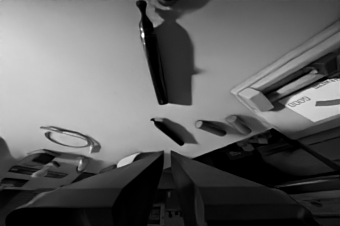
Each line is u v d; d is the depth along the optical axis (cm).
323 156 75.0
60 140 21.3
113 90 13.1
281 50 10.3
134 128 19.0
